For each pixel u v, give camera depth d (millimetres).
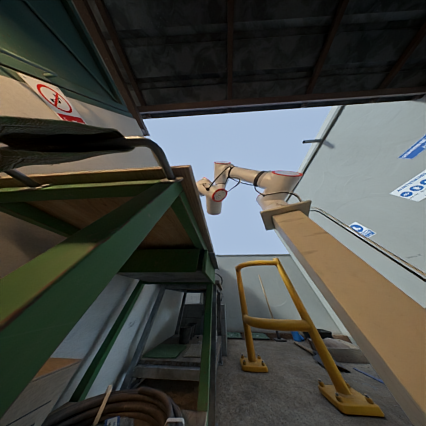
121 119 754
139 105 1042
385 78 996
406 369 127
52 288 58
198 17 737
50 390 200
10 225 336
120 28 750
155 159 1129
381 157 1377
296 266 3107
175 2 696
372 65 951
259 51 852
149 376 610
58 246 81
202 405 378
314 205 2415
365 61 919
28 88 384
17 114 360
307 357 1156
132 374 619
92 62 632
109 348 512
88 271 73
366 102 1143
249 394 689
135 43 813
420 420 120
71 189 235
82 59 584
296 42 831
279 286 2704
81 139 182
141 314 818
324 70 963
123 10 706
